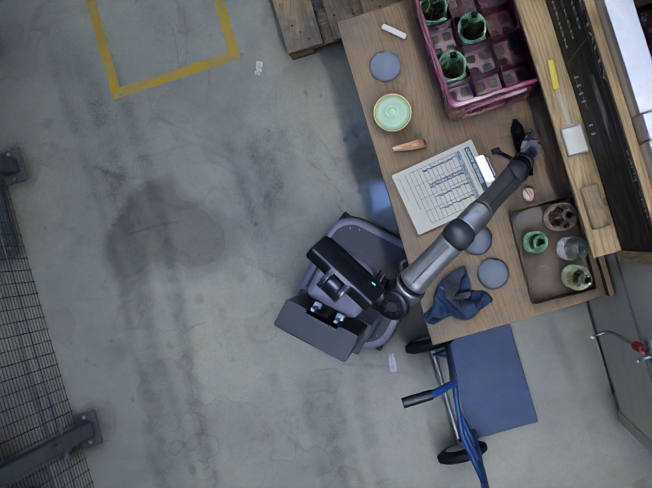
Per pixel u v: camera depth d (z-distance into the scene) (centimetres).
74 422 410.9
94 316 422.4
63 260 423.8
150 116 419.7
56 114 423.9
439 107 327.9
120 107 421.0
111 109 421.4
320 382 412.7
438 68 292.4
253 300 415.5
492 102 307.7
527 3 280.0
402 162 329.2
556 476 403.0
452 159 327.2
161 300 419.4
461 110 302.2
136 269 420.5
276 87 414.2
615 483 400.6
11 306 426.2
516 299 325.6
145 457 420.4
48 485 393.7
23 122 425.4
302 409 413.5
